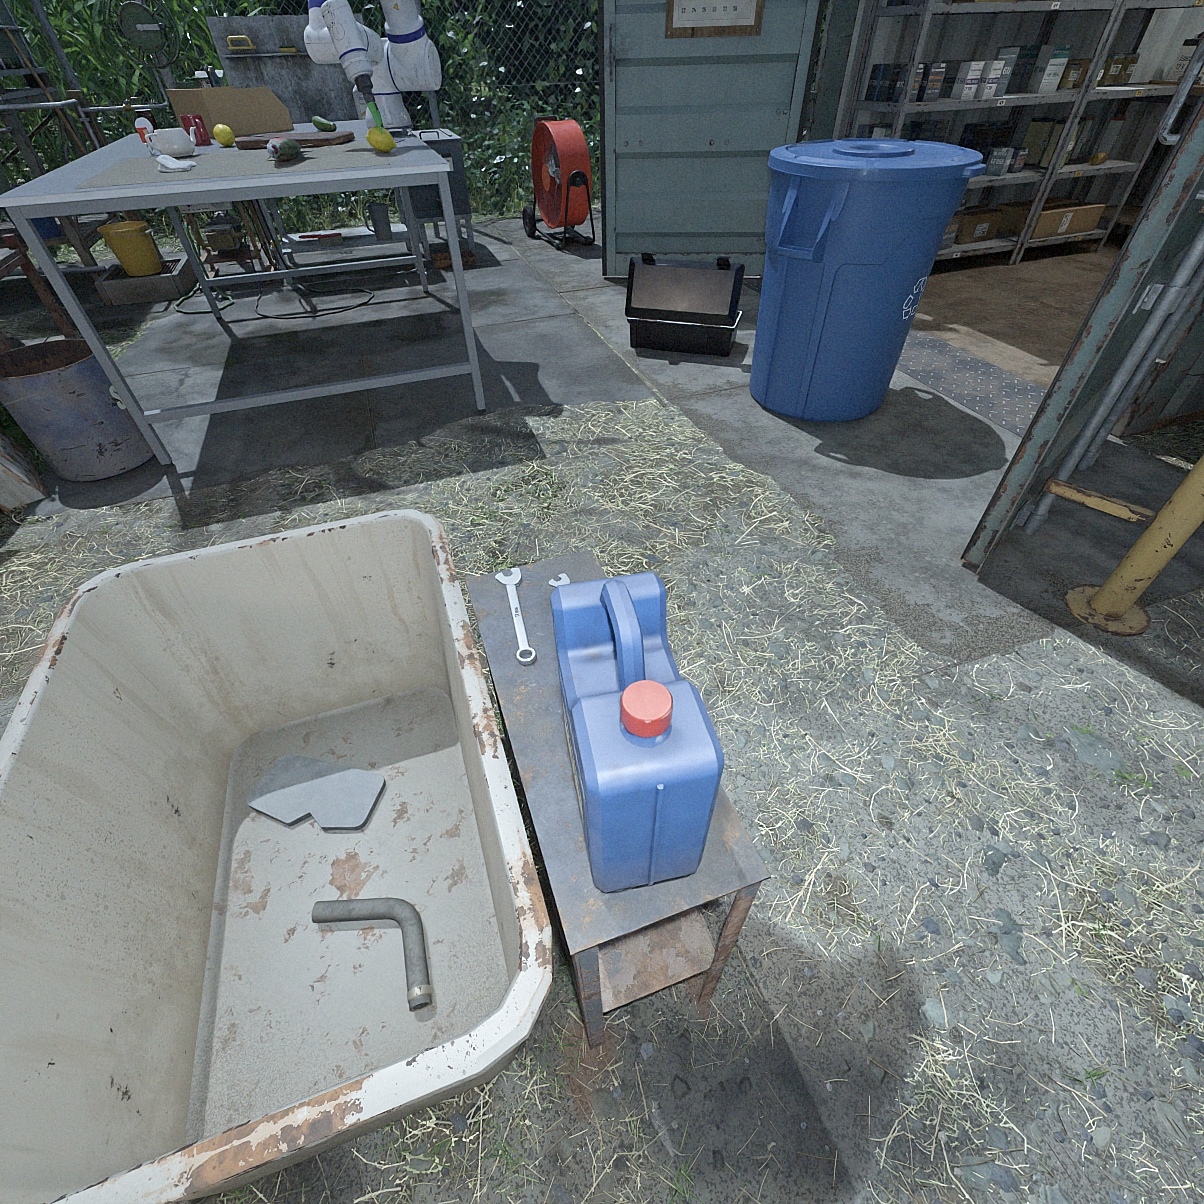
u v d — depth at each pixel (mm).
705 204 3624
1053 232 3927
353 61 2027
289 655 1258
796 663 1511
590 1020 807
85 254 3800
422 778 1255
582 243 4673
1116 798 1227
